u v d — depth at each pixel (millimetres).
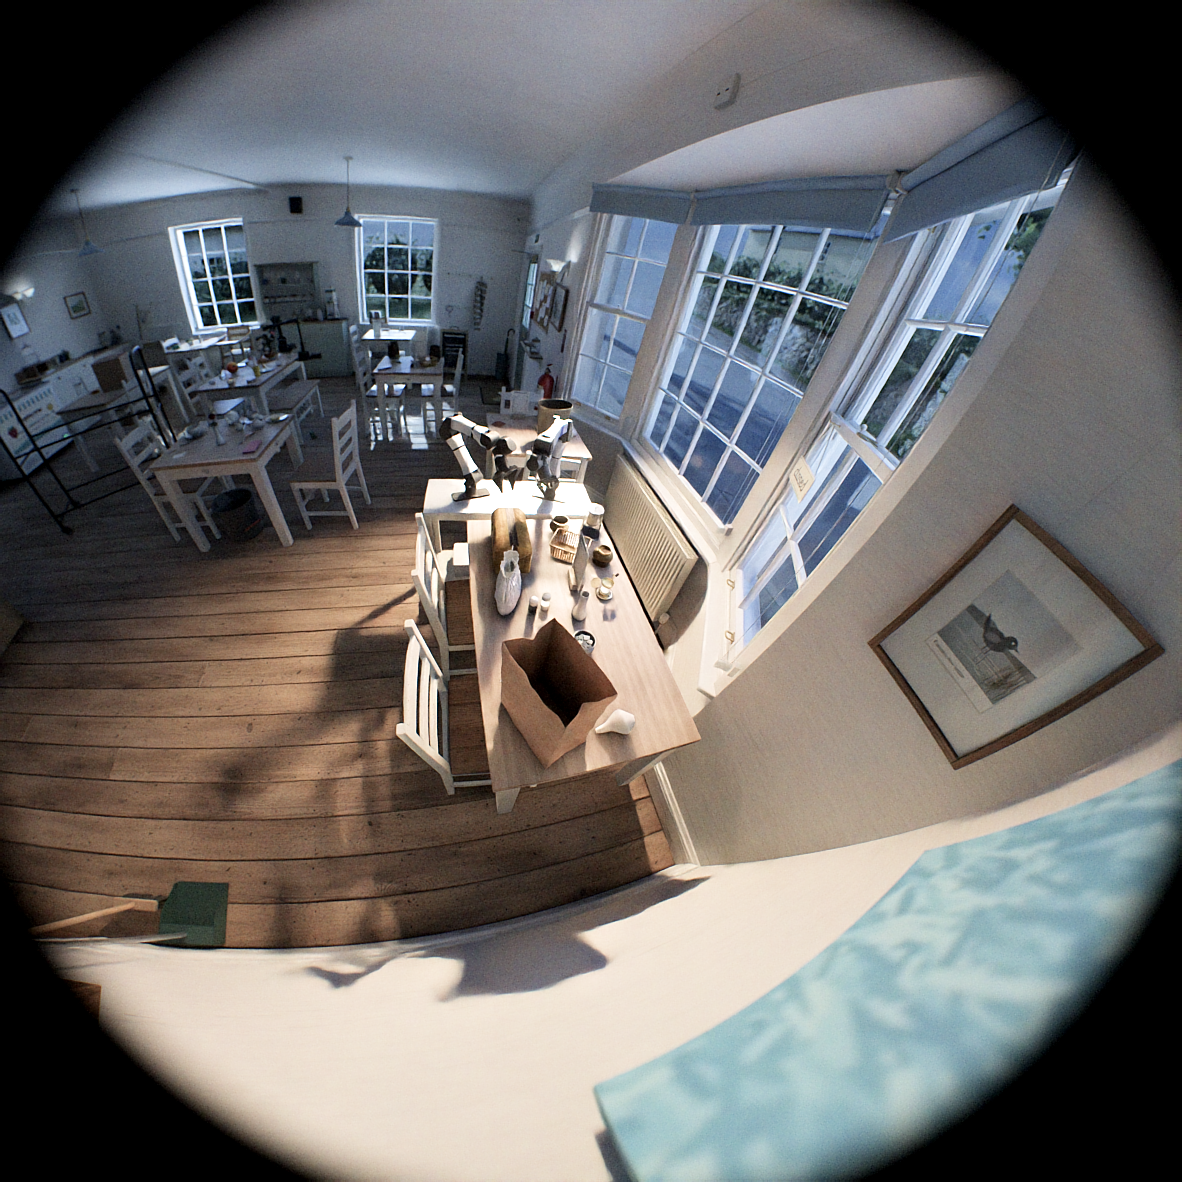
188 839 904
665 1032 255
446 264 4195
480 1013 384
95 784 835
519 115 1307
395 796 1340
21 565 1241
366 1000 444
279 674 1553
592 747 1011
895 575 597
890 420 771
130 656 1283
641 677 1226
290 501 2477
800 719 831
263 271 3318
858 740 667
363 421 3661
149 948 528
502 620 1271
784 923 432
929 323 643
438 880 1151
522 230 4114
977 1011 85
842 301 908
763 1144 72
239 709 1360
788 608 896
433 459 3326
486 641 1193
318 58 634
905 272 701
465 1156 109
